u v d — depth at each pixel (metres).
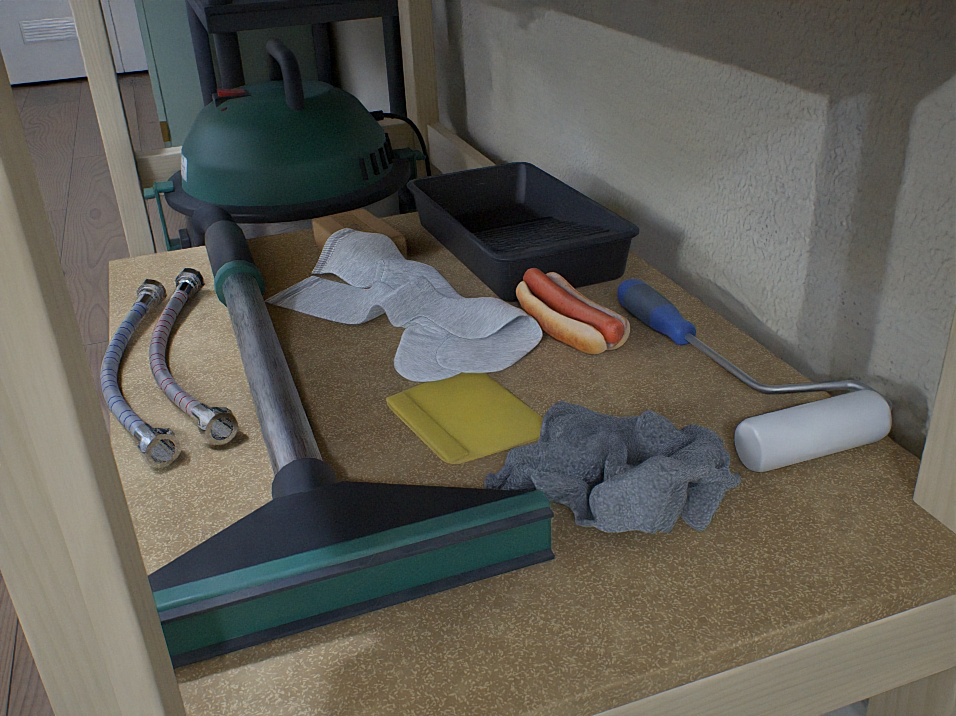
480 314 0.798
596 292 0.859
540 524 0.525
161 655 0.399
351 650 0.483
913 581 0.510
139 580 0.377
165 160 1.413
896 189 0.636
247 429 0.677
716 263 0.871
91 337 1.642
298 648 0.486
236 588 0.474
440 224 0.955
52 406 0.298
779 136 0.745
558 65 1.117
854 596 0.502
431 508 0.523
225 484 0.618
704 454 0.570
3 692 0.936
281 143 1.149
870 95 0.641
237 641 0.484
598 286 0.871
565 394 0.701
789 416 0.595
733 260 0.843
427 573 0.512
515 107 1.278
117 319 0.854
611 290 0.862
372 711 0.448
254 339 0.726
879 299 0.673
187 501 0.603
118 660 0.350
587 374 0.726
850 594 0.503
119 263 0.975
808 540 0.543
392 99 1.627
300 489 0.542
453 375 0.725
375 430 0.668
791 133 0.730
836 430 0.596
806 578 0.515
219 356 0.780
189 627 0.474
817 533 0.548
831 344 0.734
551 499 0.544
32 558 0.320
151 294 0.854
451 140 1.406
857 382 0.658
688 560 0.533
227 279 0.842
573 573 0.527
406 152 1.321
